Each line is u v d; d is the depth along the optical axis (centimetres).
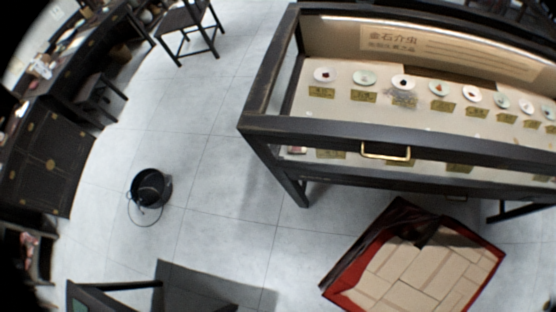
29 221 157.3
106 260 154.4
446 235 96.7
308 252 144.7
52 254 160.4
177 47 235.2
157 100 206.9
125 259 153.6
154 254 153.5
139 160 184.5
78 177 184.1
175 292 141.5
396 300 88.6
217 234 155.0
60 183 162.0
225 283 141.9
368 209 150.3
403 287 90.6
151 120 198.6
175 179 173.7
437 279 89.4
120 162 186.7
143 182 175.7
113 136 199.2
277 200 159.4
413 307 86.0
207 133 185.0
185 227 159.0
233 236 153.5
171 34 249.2
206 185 169.0
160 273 147.7
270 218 155.4
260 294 137.2
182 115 195.3
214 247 151.8
